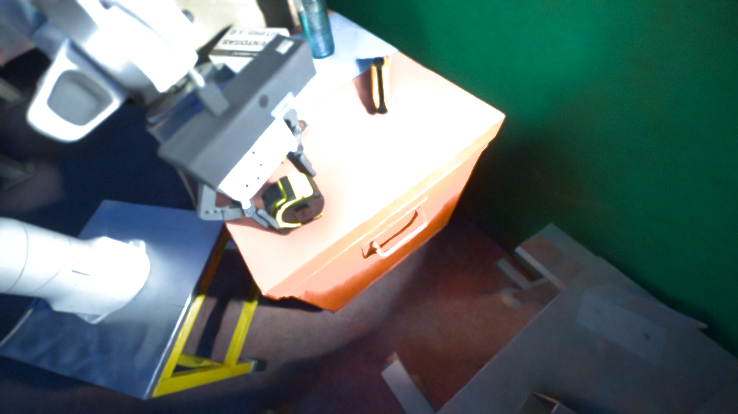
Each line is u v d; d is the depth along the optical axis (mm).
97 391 874
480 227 946
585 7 365
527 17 429
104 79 156
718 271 424
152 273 545
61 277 417
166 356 471
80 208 1277
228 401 808
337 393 778
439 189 513
